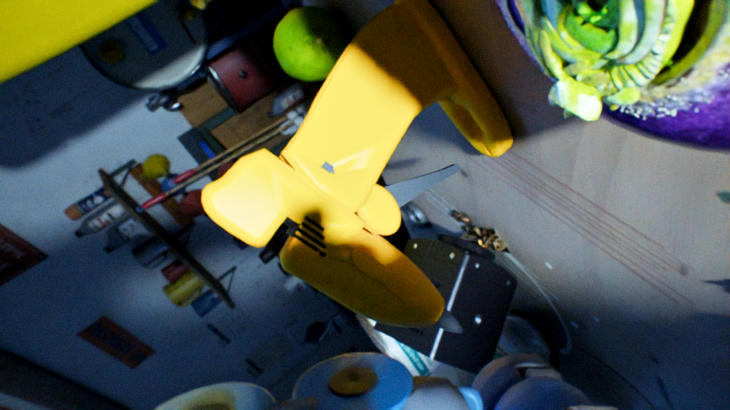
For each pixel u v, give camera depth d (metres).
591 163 0.244
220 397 0.086
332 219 0.255
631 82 0.088
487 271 0.404
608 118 0.111
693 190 0.203
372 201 0.264
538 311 0.440
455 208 0.445
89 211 2.271
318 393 0.086
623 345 0.346
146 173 2.405
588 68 0.094
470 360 0.399
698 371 0.291
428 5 0.268
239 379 3.501
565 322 0.405
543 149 0.270
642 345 0.324
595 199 0.261
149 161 2.388
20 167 2.147
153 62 1.576
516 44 0.234
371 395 0.084
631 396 0.393
